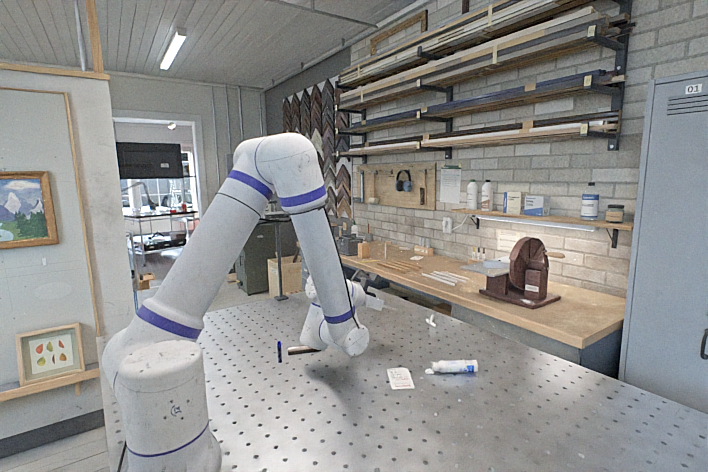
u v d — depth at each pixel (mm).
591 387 1140
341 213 3988
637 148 1741
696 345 1279
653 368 1392
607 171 1856
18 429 2052
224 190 996
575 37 1648
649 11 1648
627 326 1449
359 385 1169
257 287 4703
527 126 2046
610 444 903
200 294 937
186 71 4536
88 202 2094
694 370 1291
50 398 2113
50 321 2044
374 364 1296
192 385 768
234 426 989
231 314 1783
